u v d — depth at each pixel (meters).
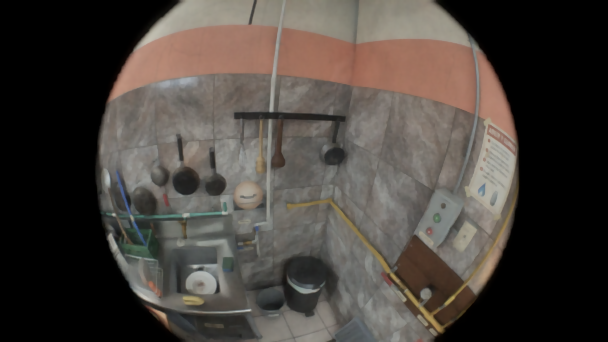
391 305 0.821
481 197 0.433
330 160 1.159
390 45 0.745
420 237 0.709
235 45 0.770
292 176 1.238
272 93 0.924
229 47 0.762
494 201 0.369
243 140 1.012
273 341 1.108
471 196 0.479
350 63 1.051
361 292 1.106
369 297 1.020
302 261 1.444
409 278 0.726
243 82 0.875
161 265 0.792
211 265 1.123
